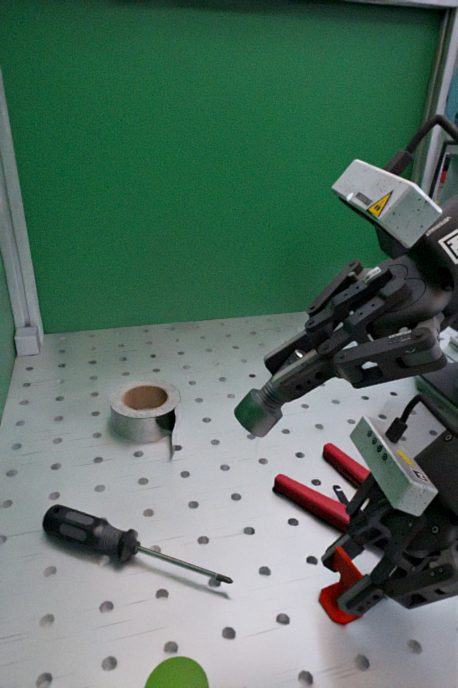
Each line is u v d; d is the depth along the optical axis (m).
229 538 0.512
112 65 0.750
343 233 0.986
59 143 0.778
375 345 0.286
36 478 0.580
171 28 0.749
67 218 0.832
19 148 0.766
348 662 0.404
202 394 0.751
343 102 0.869
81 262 0.872
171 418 0.652
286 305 1.027
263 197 0.908
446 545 0.373
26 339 0.826
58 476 0.585
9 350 0.782
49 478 0.581
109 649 0.407
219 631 0.424
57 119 0.763
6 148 0.727
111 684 0.384
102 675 0.389
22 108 0.744
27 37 0.706
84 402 0.722
